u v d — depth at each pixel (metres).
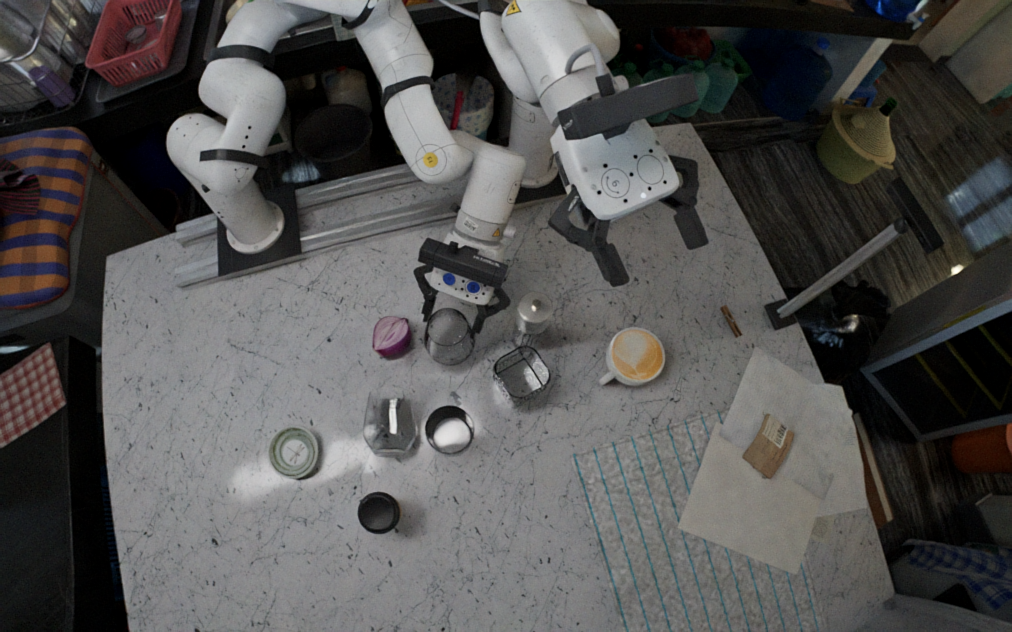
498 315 0.940
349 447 0.826
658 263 1.009
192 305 0.898
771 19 1.563
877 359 1.754
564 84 0.423
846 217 2.179
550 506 0.815
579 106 0.359
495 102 2.010
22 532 0.706
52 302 0.870
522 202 0.988
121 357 0.842
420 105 0.608
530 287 0.966
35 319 0.890
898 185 0.599
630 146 0.437
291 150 1.995
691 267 1.012
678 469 0.849
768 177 2.218
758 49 2.557
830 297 1.314
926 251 0.588
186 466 0.781
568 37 0.417
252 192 0.803
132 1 1.181
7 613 0.658
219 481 0.779
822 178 2.260
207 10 1.301
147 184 1.706
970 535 1.597
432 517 0.794
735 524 0.815
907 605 0.720
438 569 0.762
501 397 0.881
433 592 0.746
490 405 0.874
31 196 0.871
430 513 0.796
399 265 0.964
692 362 0.932
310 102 2.124
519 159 0.672
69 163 0.966
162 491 0.758
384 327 0.860
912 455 1.736
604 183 0.433
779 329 0.974
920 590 1.315
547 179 0.999
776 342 0.962
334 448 0.823
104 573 0.764
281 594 0.718
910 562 1.393
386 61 0.628
